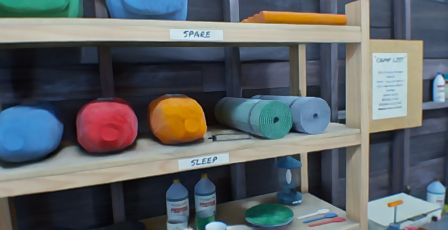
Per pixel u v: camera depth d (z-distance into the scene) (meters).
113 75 1.449
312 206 1.509
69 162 0.915
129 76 1.477
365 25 1.219
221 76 1.651
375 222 1.624
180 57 1.559
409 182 2.281
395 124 2.008
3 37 0.776
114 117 0.953
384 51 1.918
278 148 1.117
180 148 1.039
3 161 0.956
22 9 0.892
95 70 1.418
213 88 1.639
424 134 2.317
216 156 1.027
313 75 1.874
